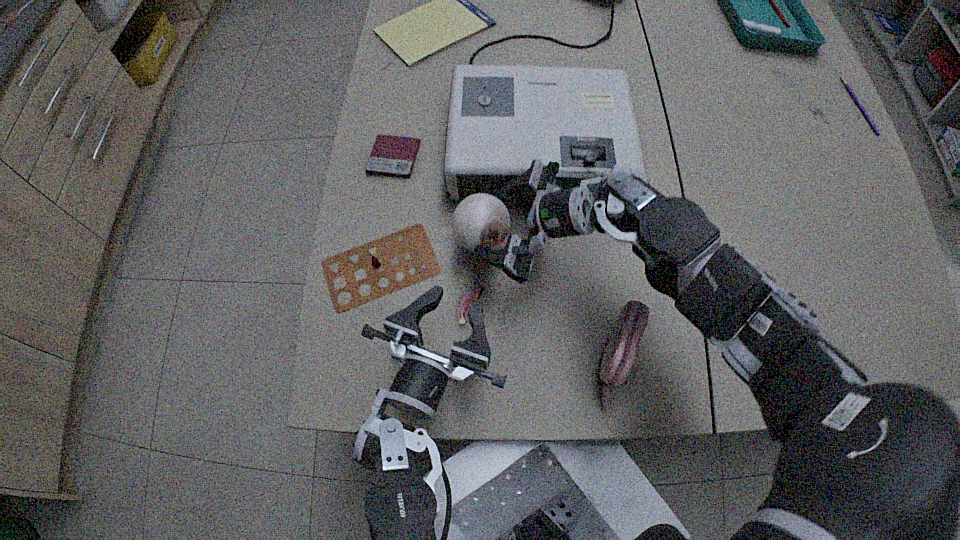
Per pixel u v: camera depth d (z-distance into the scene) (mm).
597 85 716
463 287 691
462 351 517
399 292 690
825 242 707
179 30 1837
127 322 1448
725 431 596
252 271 1517
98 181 1350
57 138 1130
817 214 729
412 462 430
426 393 490
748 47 897
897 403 171
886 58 1923
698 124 806
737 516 1173
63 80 1082
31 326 1049
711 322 399
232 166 1697
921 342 627
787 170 766
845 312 656
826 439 188
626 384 629
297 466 1267
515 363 645
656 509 791
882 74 1899
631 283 687
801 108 828
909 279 674
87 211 1305
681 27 917
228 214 1610
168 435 1294
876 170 768
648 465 1251
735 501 1192
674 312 668
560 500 789
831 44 918
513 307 677
